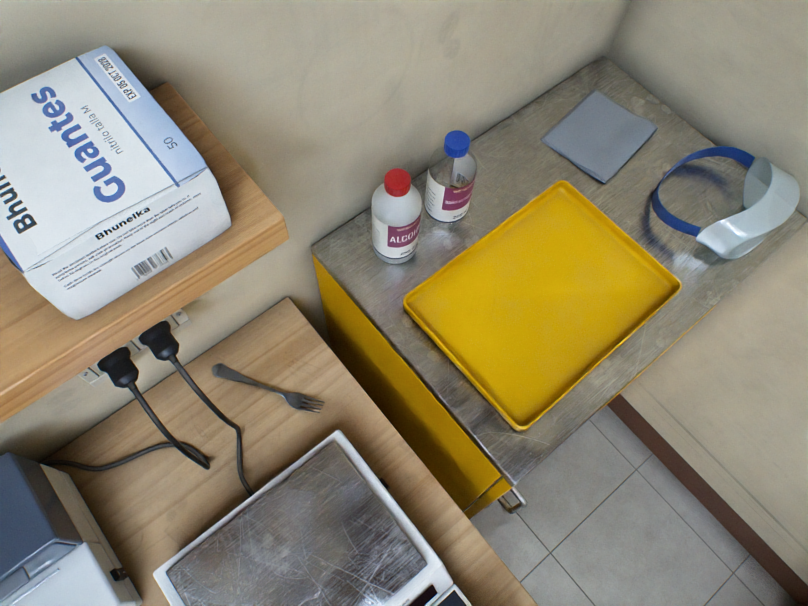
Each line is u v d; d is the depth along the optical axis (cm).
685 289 80.9
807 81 77.7
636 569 154.2
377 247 78.5
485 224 84.0
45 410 69.8
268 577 64.2
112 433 79.0
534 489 161.5
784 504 133.0
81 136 36.4
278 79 55.3
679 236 84.3
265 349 84.6
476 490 86.9
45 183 34.9
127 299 39.2
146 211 35.0
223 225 40.8
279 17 50.2
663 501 161.5
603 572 153.6
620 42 97.0
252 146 59.7
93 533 70.4
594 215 84.4
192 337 79.5
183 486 76.5
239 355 84.1
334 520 66.8
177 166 35.8
